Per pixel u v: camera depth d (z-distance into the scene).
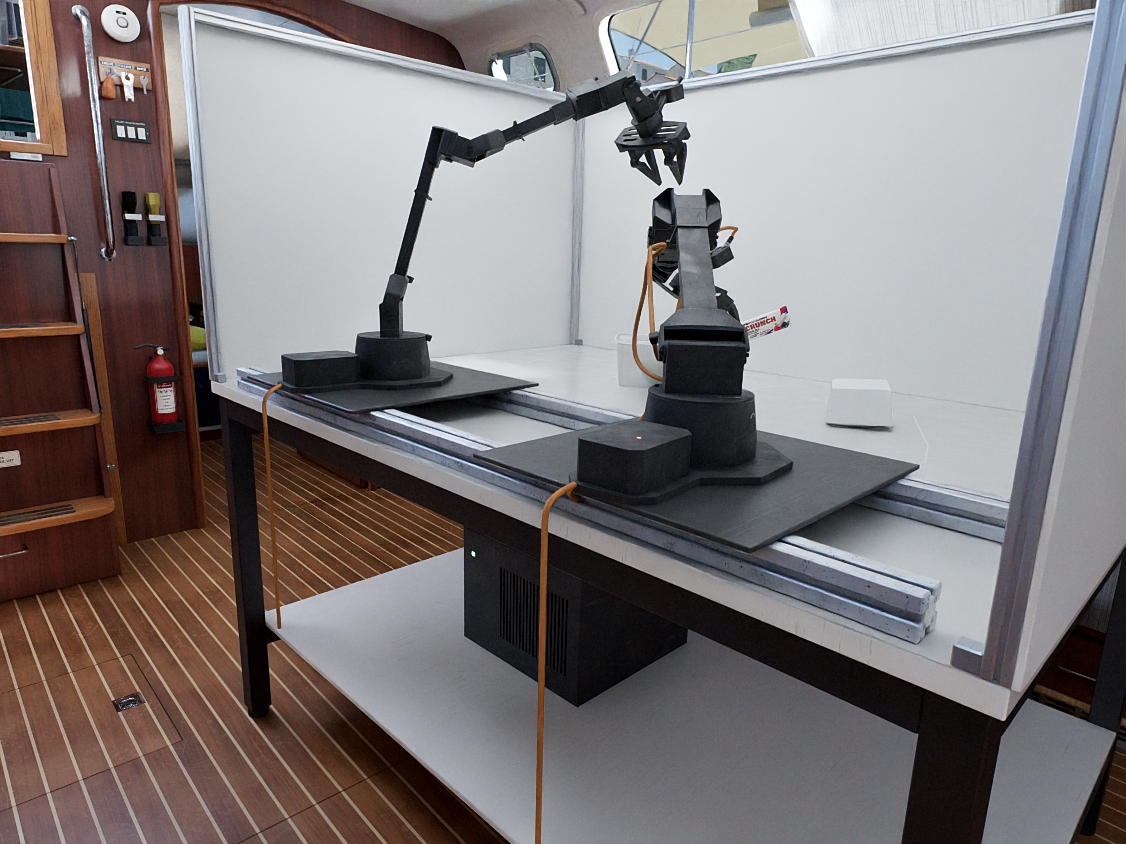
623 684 1.452
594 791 1.163
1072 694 1.676
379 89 1.677
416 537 2.758
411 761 1.561
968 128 1.424
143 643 1.988
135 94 2.399
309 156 1.592
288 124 1.548
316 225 1.631
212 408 3.978
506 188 1.985
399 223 1.775
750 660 1.550
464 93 1.838
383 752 1.586
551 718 1.341
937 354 1.523
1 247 2.180
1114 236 0.442
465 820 1.404
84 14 2.229
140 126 2.420
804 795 1.167
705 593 0.677
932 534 0.780
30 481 2.204
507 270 2.039
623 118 2.016
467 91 1.843
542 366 1.824
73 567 2.286
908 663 0.549
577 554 0.810
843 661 0.598
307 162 1.591
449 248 1.890
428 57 3.071
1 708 1.700
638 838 1.072
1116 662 1.328
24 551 2.136
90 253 2.397
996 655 0.507
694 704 1.394
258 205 1.535
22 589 2.205
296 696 1.773
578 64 2.762
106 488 2.310
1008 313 1.420
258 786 1.478
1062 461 0.460
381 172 1.718
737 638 0.671
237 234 1.516
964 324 1.479
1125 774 1.578
